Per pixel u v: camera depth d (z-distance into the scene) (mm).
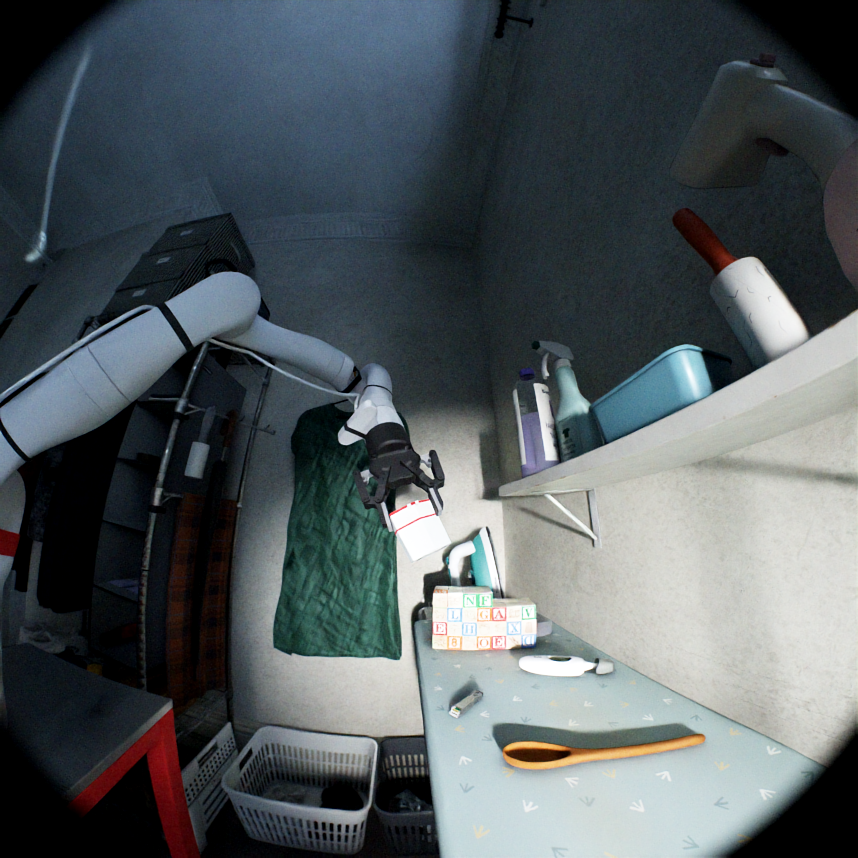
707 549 235
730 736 92
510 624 432
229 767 360
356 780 535
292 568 787
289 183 1254
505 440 1037
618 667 284
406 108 918
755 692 112
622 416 252
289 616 722
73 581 346
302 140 1023
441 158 1181
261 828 252
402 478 377
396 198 1424
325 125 966
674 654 234
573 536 546
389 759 569
